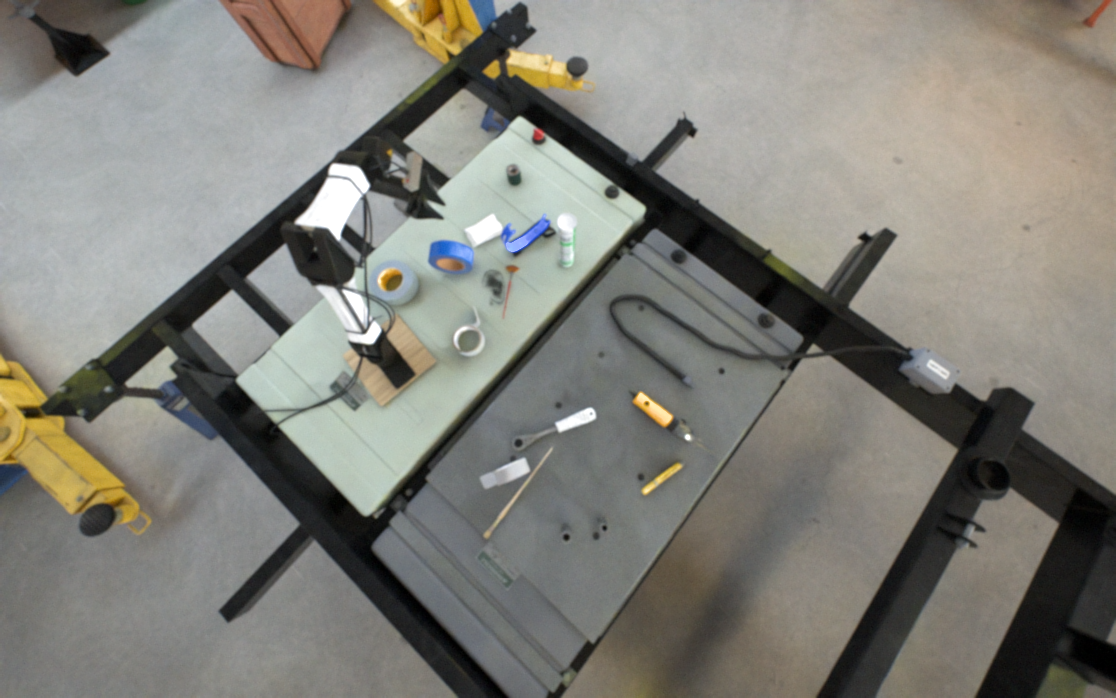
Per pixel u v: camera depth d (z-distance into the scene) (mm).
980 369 1644
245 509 1518
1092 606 913
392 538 973
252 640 1404
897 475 1536
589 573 947
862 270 1186
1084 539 980
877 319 1704
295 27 1882
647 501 988
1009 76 2048
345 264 762
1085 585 925
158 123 2002
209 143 1968
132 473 1556
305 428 1042
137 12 2204
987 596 1426
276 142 1967
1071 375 1635
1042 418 1590
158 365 1670
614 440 1027
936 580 883
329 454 1025
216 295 1293
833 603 1423
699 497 1065
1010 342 1674
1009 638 968
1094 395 1613
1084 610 911
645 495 992
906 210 1844
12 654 1397
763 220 1835
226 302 1743
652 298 1129
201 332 1707
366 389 1068
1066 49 2093
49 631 1415
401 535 975
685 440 983
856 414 1599
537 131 1247
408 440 1034
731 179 1894
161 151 1957
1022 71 2056
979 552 1463
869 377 1213
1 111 2028
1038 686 874
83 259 1803
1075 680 876
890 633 857
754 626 1405
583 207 1213
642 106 2011
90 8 2214
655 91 2036
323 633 1408
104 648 1400
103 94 2053
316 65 2057
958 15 2160
